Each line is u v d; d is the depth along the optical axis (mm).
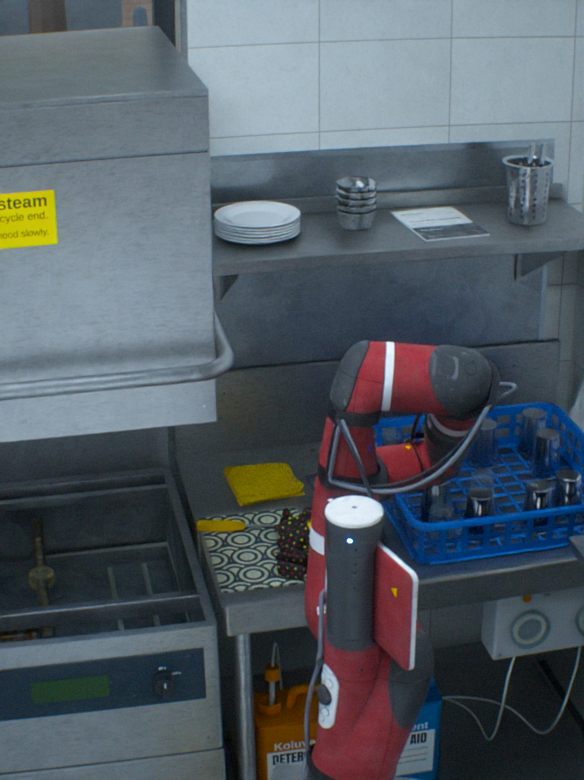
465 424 2129
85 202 2157
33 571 2811
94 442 3079
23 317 2209
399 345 2061
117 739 2604
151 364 2295
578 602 2832
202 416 2355
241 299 3084
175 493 3024
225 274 2726
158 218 2197
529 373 3311
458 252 2824
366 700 2015
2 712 2516
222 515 2918
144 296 2244
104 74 2256
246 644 2646
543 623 2819
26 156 2105
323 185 3021
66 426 2303
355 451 2034
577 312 3291
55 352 2246
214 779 2699
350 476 2090
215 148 2931
